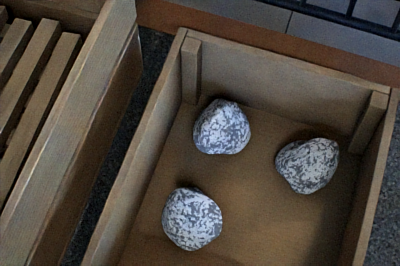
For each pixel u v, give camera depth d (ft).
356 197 2.368
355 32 2.849
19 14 2.646
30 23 2.328
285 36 2.837
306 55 2.806
